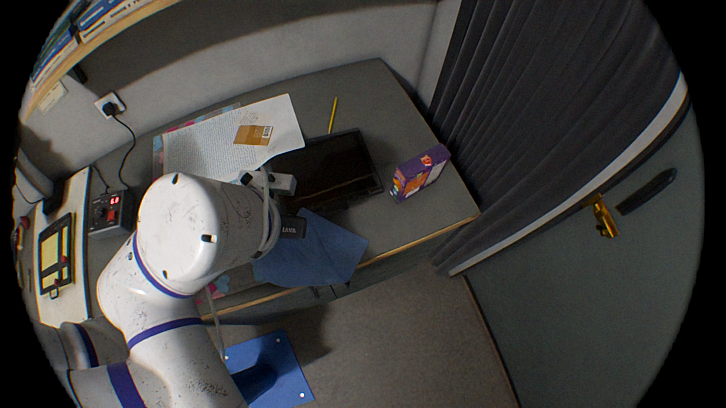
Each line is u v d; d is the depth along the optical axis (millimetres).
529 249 894
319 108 819
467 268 1267
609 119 360
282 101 829
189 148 750
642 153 346
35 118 407
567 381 748
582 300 668
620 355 486
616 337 516
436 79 996
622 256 499
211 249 206
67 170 676
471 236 1007
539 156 576
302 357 1295
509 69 554
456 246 1150
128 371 168
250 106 820
